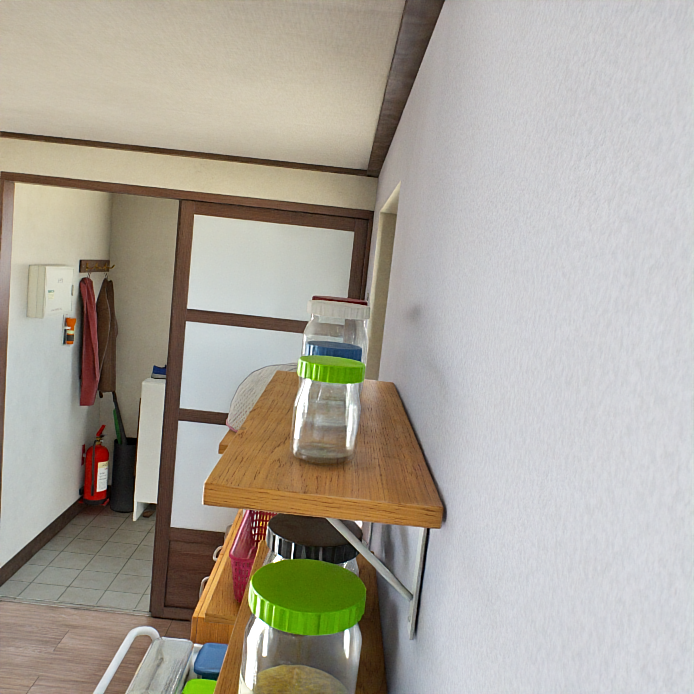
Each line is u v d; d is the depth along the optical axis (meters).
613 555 0.243
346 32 1.268
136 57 1.595
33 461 3.827
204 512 3.372
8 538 3.612
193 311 3.233
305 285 3.229
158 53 1.542
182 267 3.205
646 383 0.231
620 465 0.245
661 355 0.223
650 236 0.240
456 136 0.747
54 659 3.006
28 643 3.101
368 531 1.425
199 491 3.358
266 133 2.422
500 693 0.361
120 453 4.659
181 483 3.353
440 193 0.833
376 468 0.656
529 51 0.449
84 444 4.599
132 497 4.724
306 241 3.203
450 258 0.698
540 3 0.433
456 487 0.541
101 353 4.418
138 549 4.179
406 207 1.330
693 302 0.206
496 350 0.455
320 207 3.152
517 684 0.335
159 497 3.392
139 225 4.683
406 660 0.706
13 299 3.393
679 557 0.198
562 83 0.367
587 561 0.265
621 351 0.255
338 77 1.585
